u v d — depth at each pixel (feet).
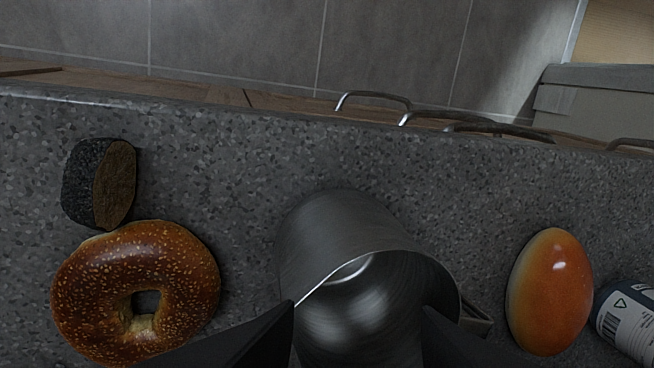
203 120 0.804
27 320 0.840
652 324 1.091
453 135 1.005
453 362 0.316
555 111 4.186
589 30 4.363
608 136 3.659
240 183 0.864
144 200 0.824
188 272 0.796
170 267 0.779
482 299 1.158
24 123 0.726
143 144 0.789
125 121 0.768
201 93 2.560
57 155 0.756
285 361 0.410
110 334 0.815
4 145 0.729
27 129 0.730
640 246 1.262
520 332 1.128
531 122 4.550
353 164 0.919
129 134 0.777
